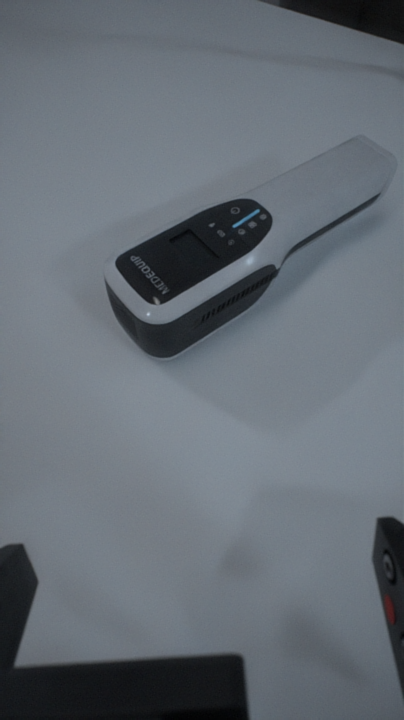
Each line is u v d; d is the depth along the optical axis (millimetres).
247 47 517
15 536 259
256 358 317
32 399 302
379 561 123
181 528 262
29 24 543
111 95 471
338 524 262
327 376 310
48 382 308
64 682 68
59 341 324
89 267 357
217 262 284
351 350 320
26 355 318
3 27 539
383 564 120
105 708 65
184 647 233
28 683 69
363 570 251
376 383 307
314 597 244
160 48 516
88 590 246
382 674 227
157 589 246
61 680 69
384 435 289
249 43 521
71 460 281
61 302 341
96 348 321
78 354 319
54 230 377
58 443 287
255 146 430
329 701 222
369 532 260
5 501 269
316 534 260
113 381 308
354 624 238
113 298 290
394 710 220
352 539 258
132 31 534
